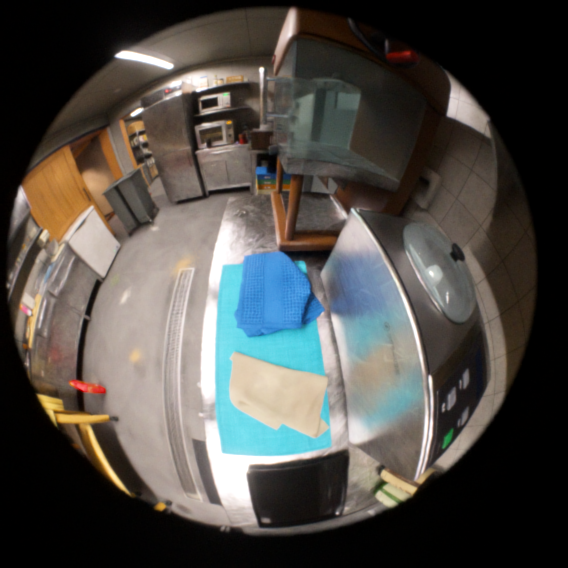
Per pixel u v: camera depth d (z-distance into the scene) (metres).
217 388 0.218
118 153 1.217
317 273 0.372
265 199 0.568
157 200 2.241
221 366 0.244
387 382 0.112
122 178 1.105
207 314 0.305
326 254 0.408
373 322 0.160
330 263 0.291
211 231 1.628
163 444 0.393
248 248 0.414
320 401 0.205
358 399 0.158
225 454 0.129
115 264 1.345
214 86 0.778
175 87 0.533
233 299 0.327
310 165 0.207
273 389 0.216
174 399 0.680
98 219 0.988
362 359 0.173
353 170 0.208
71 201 0.595
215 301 0.323
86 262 0.864
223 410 0.192
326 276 0.316
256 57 0.530
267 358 0.258
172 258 1.401
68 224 0.640
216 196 2.117
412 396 0.068
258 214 0.506
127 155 1.358
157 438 0.413
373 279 0.163
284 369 0.238
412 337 0.094
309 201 0.485
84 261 0.840
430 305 0.105
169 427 0.519
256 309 0.305
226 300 0.325
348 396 0.189
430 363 0.070
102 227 1.086
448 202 0.179
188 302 1.137
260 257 0.364
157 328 0.981
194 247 1.487
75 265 0.684
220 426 0.170
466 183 0.099
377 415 0.105
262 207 0.533
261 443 0.153
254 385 0.223
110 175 1.482
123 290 1.146
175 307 1.103
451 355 0.066
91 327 0.818
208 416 0.181
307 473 0.097
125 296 1.109
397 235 0.166
